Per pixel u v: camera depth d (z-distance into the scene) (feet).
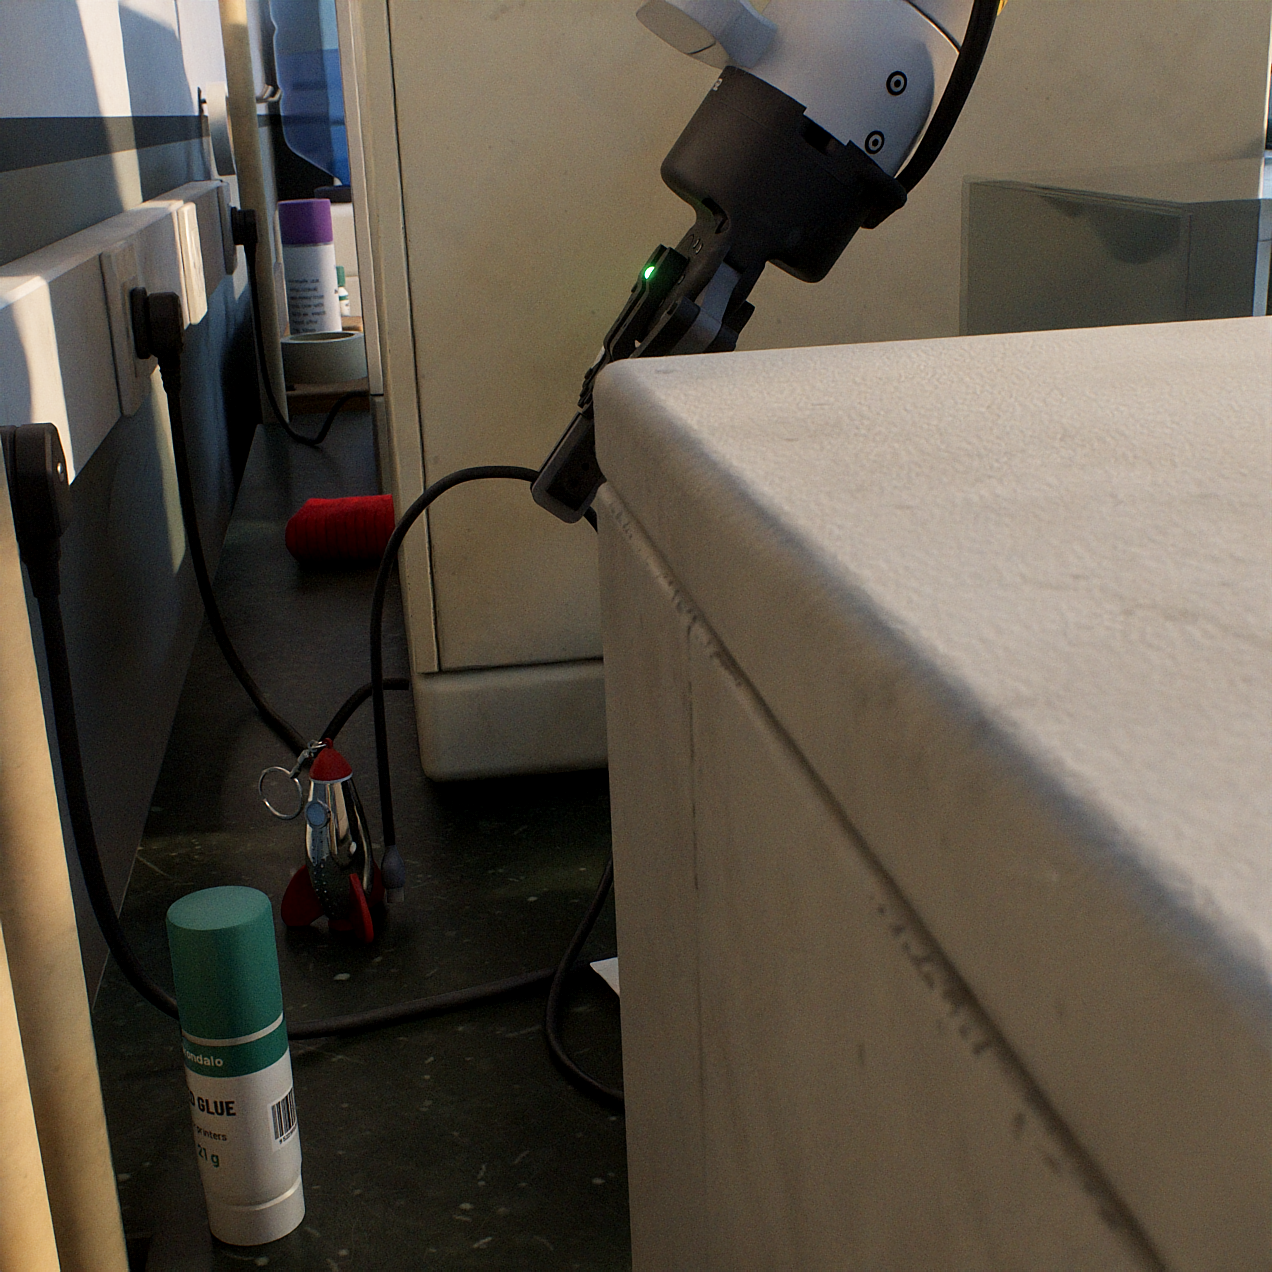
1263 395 0.904
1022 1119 0.437
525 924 2.360
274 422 6.336
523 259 2.497
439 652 2.667
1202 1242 0.337
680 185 2.096
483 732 2.712
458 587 2.635
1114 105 2.537
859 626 0.571
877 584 0.597
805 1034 0.674
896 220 2.548
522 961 2.258
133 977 1.976
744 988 0.793
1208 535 0.638
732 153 2.052
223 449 6.360
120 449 3.784
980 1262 0.478
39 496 1.756
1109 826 0.399
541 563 2.640
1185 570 0.595
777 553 0.673
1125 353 1.062
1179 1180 0.345
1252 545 0.622
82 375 2.671
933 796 0.484
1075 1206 0.405
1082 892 0.389
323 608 3.917
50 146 3.232
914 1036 0.524
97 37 3.995
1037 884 0.411
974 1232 0.482
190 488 3.233
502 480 2.593
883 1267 0.585
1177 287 2.634
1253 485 0.711
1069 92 2.523
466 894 2.458
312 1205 1.775
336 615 3.857
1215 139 2.572
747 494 0.750
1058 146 2.545
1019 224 2.573
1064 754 0.439
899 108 2.047
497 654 2.675
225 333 6.915
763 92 2.042
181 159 5.730
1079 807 0.412
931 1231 0.524
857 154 2.052
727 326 2.021
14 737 1.471
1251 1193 0.315
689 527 0.831
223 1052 1.645
